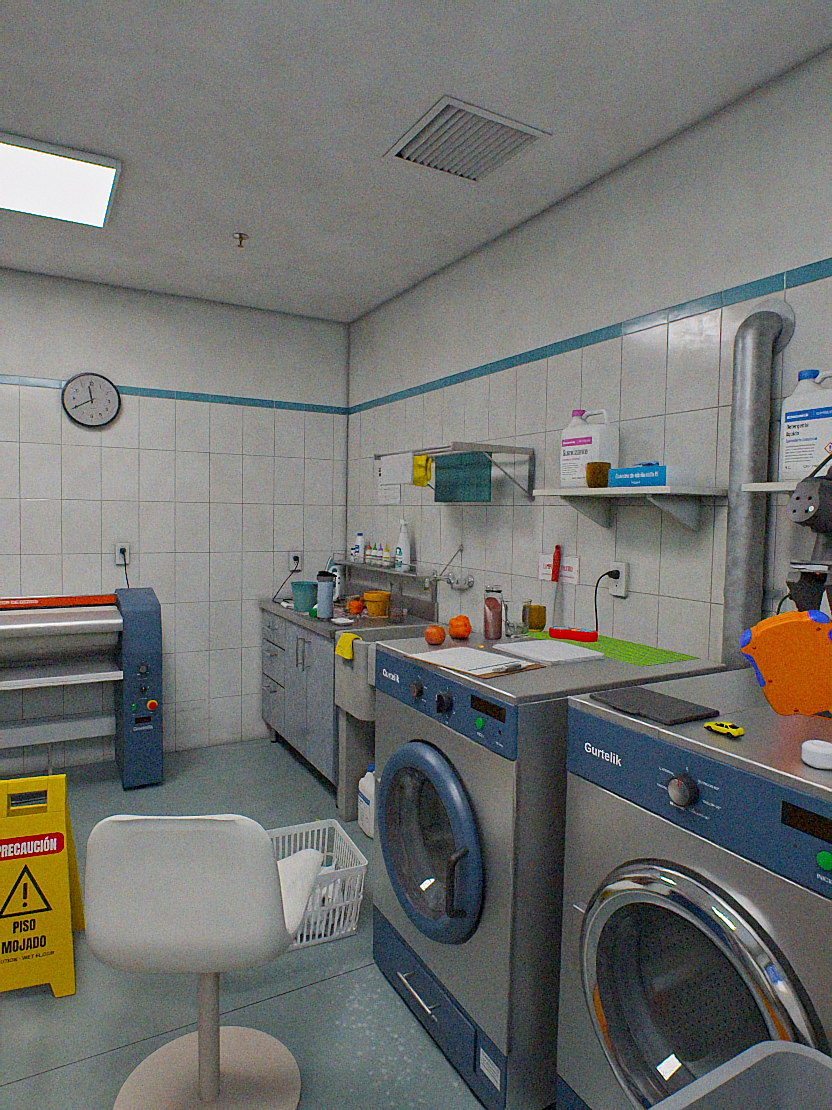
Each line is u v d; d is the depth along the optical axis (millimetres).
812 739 1220
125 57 1824
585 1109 1458
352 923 2301
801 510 1101
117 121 2134
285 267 3422
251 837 1349
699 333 2096
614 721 1374
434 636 2028
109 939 1349
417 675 1864
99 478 3758
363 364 4250
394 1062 1768
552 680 1634
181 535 3990
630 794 1338
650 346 2265
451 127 2157
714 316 2048
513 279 2911
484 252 3097
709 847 1183
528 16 1650
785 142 1842
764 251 1902
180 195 2644
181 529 3988
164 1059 1746
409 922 1924
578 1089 1475
